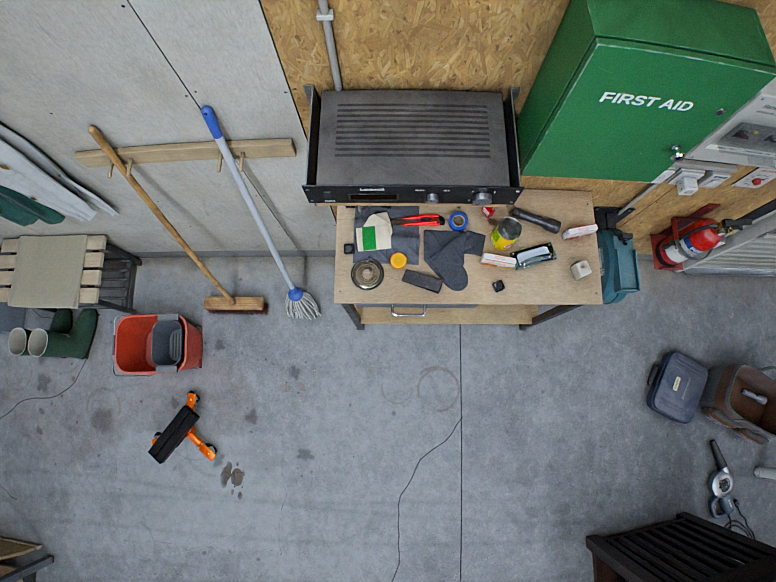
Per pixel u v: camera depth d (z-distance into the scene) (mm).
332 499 2064
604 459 2091
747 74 608
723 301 2247
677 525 1888
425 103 928
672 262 1756
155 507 2048
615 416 2133
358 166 899
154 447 1879
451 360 2194
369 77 913
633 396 2152
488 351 2202
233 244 2076
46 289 1824
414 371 2185
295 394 2164
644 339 2209
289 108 1020
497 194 920
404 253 1408
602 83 686
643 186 1393
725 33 607
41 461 2083
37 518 2020
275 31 770
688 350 2195
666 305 2244
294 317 2239
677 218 1639
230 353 2203
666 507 2035
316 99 969
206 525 2034
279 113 1039
